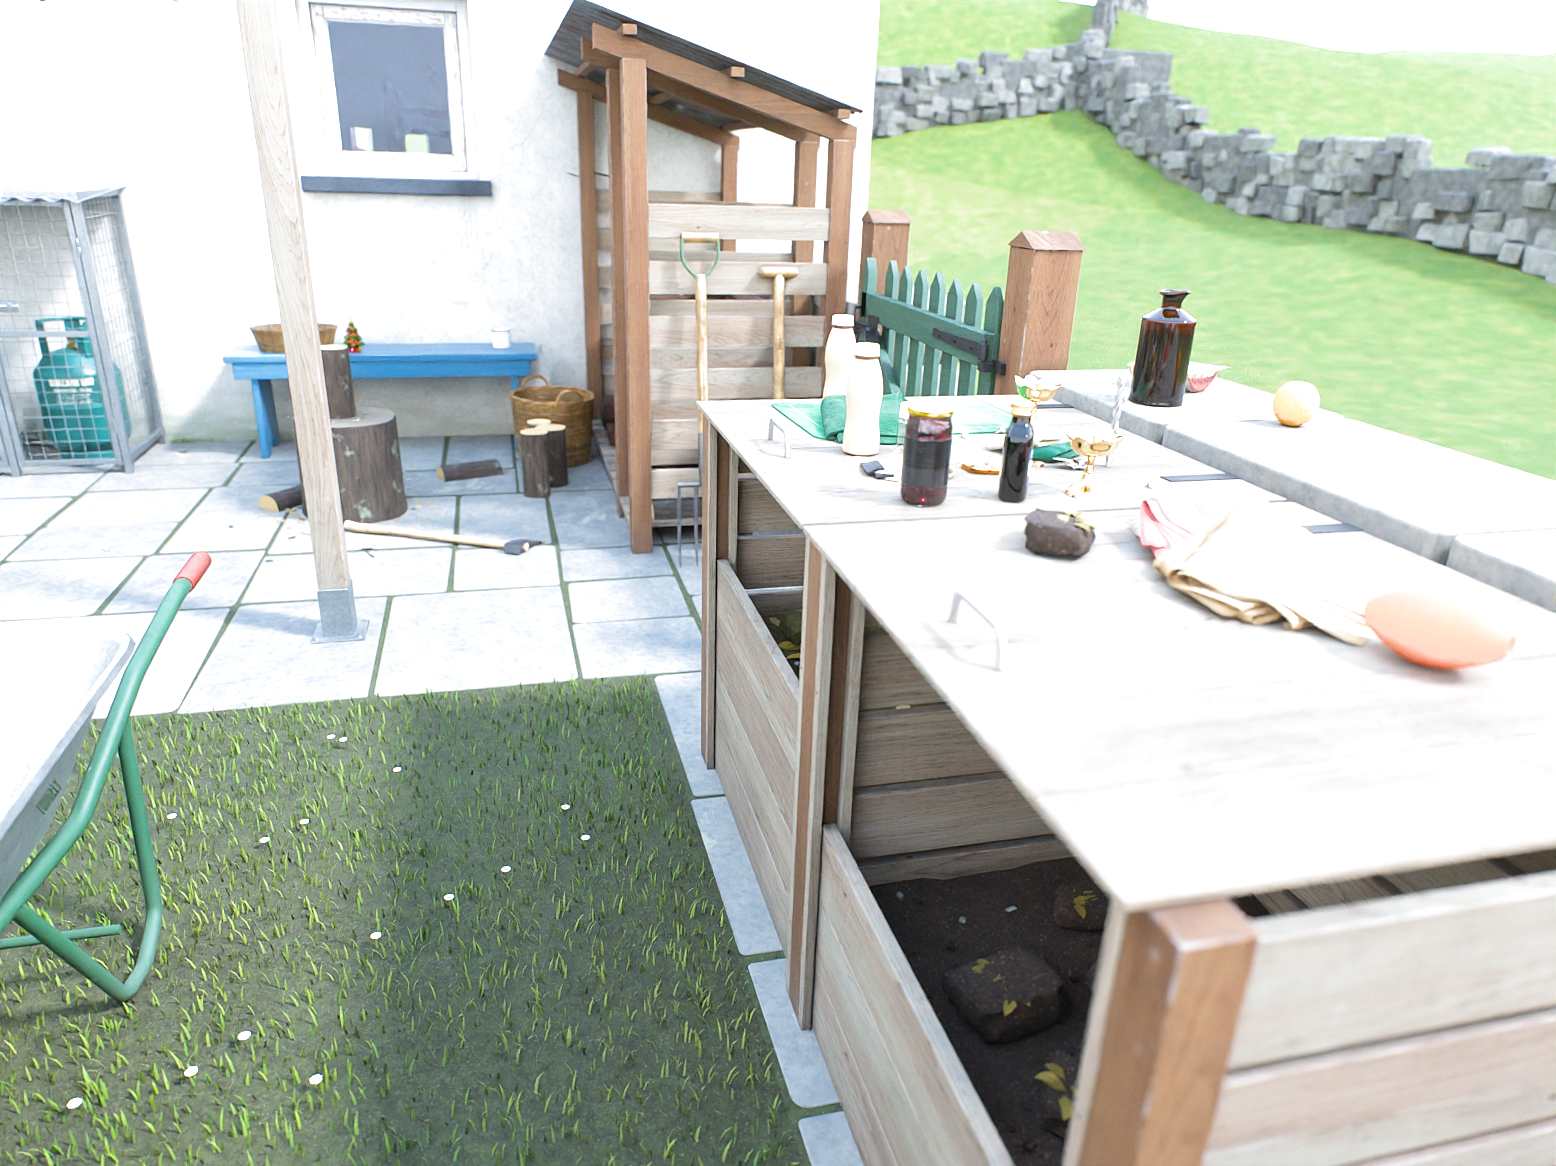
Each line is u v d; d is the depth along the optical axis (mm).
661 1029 1664
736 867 2052
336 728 2502
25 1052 1583
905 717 1539
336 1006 1687
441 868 2023
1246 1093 770
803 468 1656
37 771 1229
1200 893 703
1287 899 1584
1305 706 954
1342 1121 813
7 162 4320
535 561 3576
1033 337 2377
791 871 1660
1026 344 2379
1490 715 949
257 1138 1458
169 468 4470
